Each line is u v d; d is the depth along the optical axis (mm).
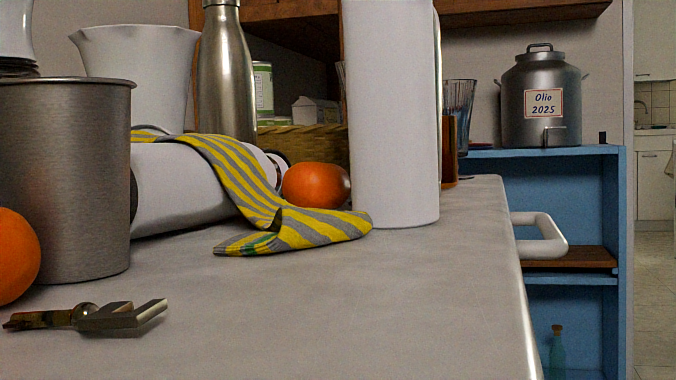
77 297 317
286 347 229
